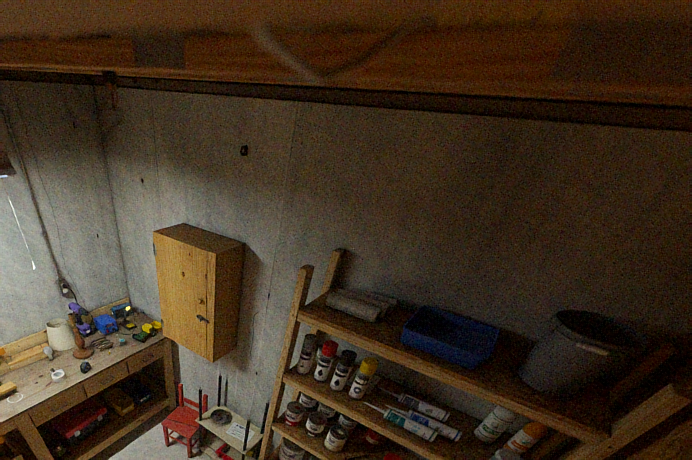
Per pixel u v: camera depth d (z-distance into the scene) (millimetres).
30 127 1788
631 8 70
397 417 1411
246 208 1686
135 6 99
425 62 355
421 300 1386
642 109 836
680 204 866
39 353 2263
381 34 365
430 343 1174
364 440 1824
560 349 981
